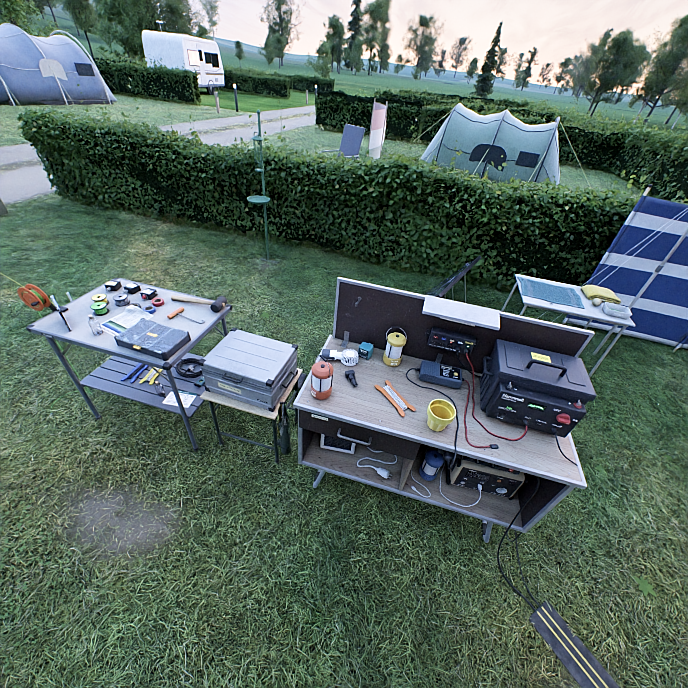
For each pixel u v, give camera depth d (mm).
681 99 41072
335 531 1656
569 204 3040
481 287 3759
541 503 1356
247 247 4066
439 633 1386
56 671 1200
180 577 1453
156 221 4338
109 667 1223
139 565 1465
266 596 1423
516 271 3557
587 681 1305
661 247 2712
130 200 4277
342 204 3558
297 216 3831
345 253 3958
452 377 1442
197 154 3667
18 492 1661
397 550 1615
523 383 1229
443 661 1317
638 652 1397
